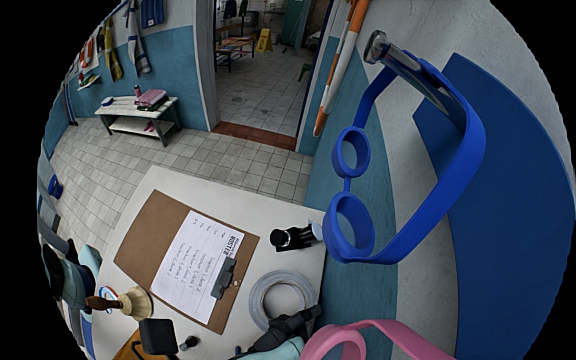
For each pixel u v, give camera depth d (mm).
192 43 844
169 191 376
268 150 1661
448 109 68
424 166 147
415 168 161
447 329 71
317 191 842
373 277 185
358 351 76
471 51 75
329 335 75
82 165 1021
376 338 135
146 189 360
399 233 57
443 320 78
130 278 249
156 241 307
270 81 2458
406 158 181
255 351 144
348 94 656
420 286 112
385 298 150
